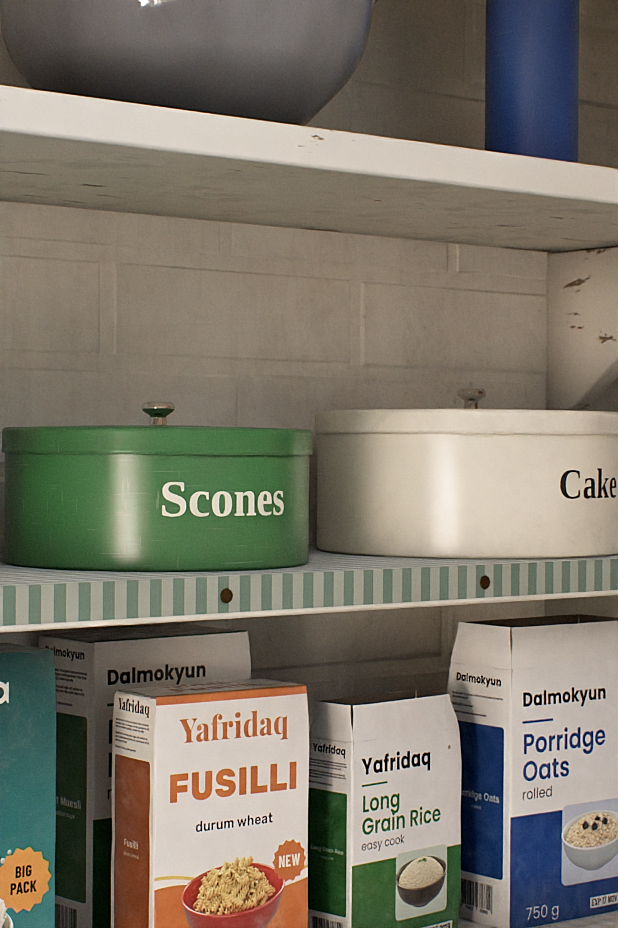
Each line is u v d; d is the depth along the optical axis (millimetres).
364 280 1619
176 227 1501
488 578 1320
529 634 1462
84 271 1450
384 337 1630
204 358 1520
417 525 1387
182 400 1506
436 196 1360
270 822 1313
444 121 1669
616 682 1511
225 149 1182
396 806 1388
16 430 1258
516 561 1357
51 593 1110
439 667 1676
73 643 1375
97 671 1361
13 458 1268
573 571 1372
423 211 1448
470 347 1691
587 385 1710
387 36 1629
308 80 1269
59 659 1388
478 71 1693
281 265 1565
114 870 1300
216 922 1289
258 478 1242
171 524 1217
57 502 1232
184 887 1275
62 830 1385
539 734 1461
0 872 1185
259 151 1198
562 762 1476
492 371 1709
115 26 1215
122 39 1218
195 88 1238
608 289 1692
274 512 1252
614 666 1509
